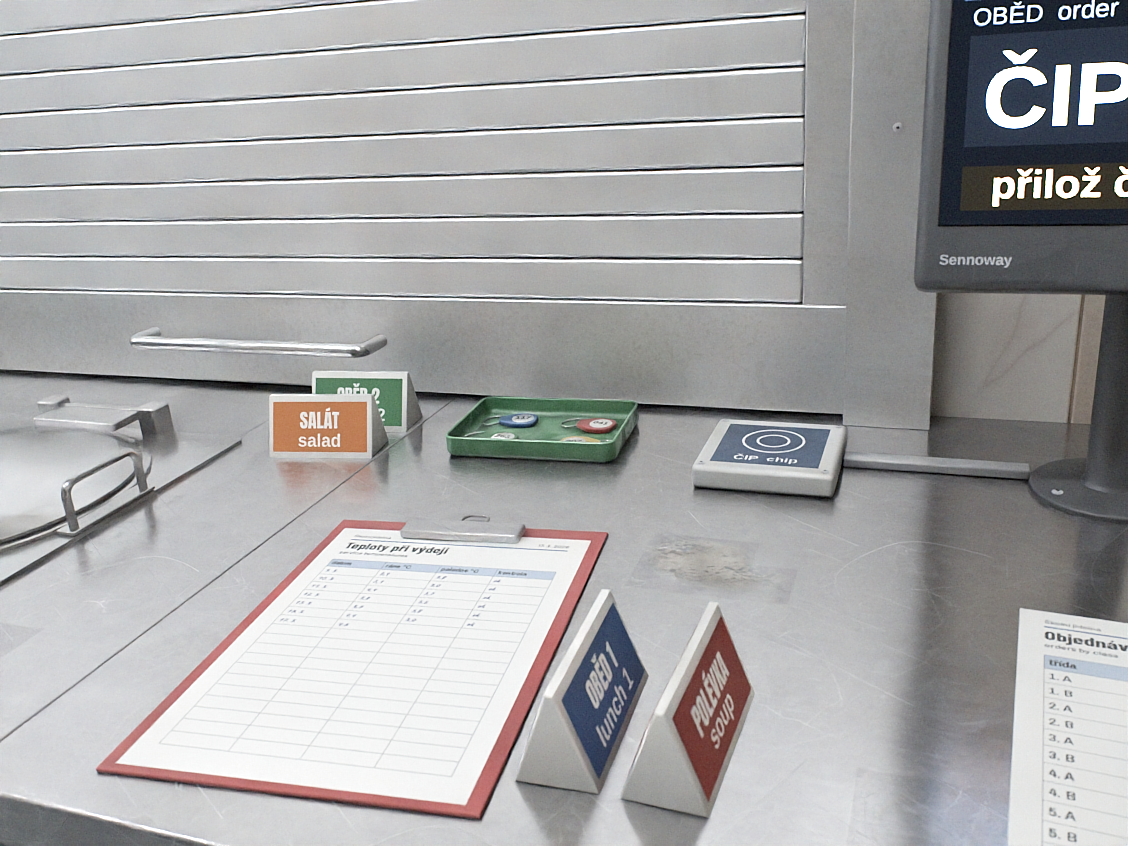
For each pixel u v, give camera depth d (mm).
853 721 571
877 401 973
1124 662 603
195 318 1237
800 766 539
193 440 1069
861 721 570
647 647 654
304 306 1176
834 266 957
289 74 1084
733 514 826
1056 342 953
